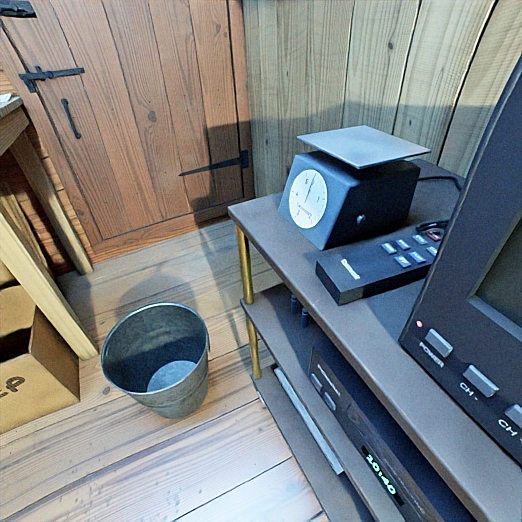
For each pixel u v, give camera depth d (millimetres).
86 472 693
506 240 142
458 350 182
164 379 893
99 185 1154
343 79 709
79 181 1107
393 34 543
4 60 814
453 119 500
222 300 1144
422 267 290
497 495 159
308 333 500
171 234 1473
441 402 202
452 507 235
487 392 167
